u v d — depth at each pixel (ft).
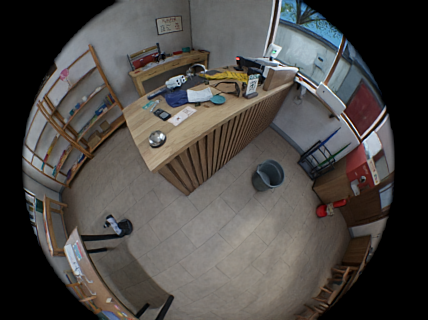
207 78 2.372
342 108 1.590
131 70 4.026
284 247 3.155
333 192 2.835
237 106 1.868
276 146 5.124
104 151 5.073
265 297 2.094
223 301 2.222
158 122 1.703
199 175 3.088
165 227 3.632
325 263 2.149
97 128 4.802
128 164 4.699
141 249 3.163
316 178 4.259
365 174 1.084
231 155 4.057
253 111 2.467
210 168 3.343
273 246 3.237
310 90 2.297
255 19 1.557
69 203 3.403
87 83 2.385
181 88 2.167
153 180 4.392
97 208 3.660
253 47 2.966
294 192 4.124
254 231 3.564
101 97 3.765
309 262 2.538
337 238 2.639
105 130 5.199
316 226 3.314
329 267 1.859
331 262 1.991
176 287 2.536
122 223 3.137
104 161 4.781
